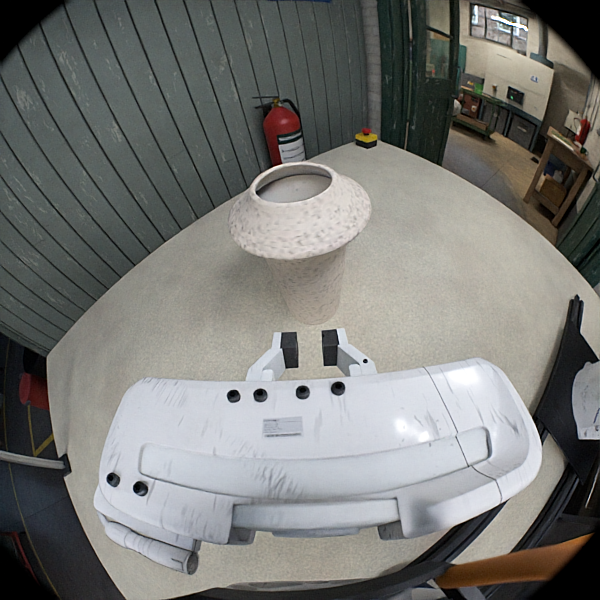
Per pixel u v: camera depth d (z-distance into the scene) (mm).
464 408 73
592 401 150
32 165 343
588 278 449
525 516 154
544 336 332
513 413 60
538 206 1525
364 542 237
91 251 734
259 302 506
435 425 71
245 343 462
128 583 163
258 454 72
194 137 719
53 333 771
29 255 511
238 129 799
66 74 219
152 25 269
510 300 398
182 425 83
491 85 1972
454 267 469
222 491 61
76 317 841
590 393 162
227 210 706
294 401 91
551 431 202
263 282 531
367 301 465
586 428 153
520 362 327
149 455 71
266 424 83
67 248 640
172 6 237
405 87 809
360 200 251
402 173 687
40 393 1008
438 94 903
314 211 224
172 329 508
